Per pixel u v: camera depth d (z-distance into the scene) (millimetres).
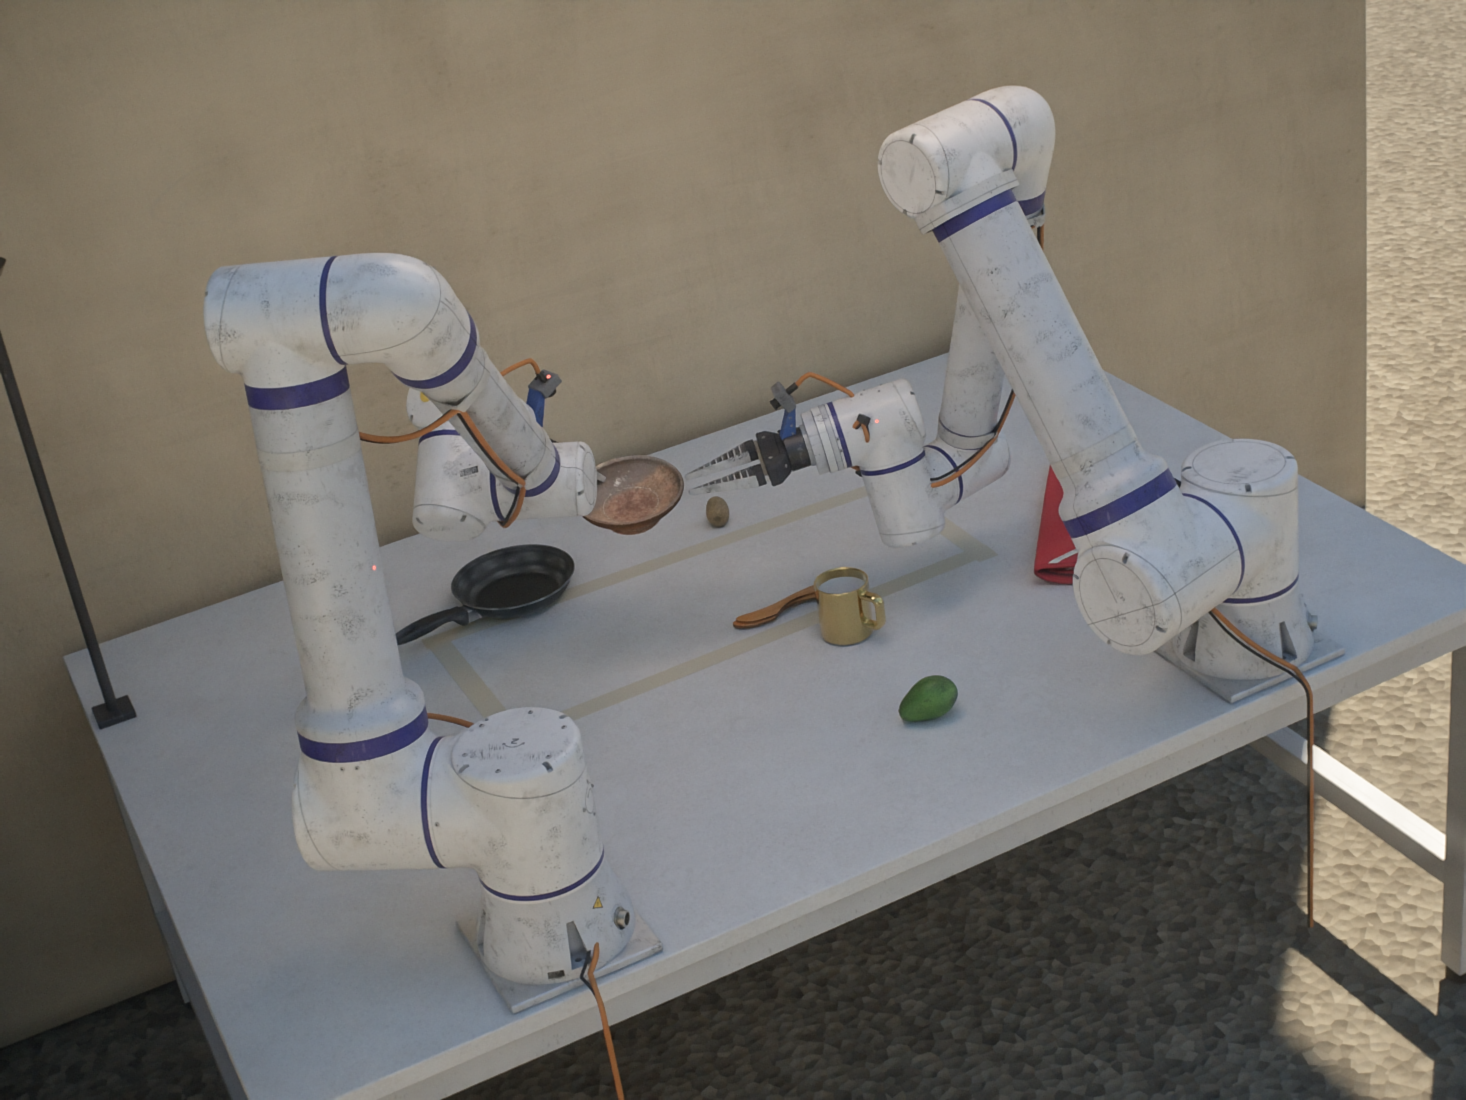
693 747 2980
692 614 3308
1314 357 4550
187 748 3158
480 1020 2524
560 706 3122
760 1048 3487
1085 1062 3354
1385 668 3008
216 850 2912
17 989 3708
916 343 4066
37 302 3283
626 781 2928
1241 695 2893
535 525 3648
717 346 3870
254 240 3405
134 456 3448
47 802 3603
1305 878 3676
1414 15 8067
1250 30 4149
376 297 2281
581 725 3069
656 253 3743
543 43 3503
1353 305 4546
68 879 3675
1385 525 3259
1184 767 2891
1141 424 3675
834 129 3812
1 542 3399
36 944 3693
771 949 2670
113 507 3464
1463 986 3382
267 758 3104
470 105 3486
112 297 3335
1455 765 3210
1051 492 3447
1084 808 2832
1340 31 4253
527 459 2703
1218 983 3472
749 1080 3423
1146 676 2982
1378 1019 3344
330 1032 2540
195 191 3332
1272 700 2908
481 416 2547
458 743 2515
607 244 3694
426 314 2299
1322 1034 3333
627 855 2777
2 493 3370
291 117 3358
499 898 2532
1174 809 3902
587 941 2545
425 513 2834
